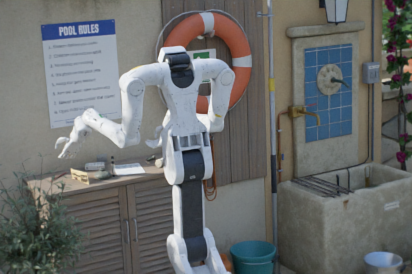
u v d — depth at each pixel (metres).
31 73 3.814
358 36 4.841
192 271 3.533
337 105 4.844
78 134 3.601
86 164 3.982
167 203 3.924
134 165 4.004
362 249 4.555
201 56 4.290
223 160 4.500
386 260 4.434
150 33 4.119
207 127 3.564
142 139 4.212
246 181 4.641
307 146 4.785
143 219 3.853
